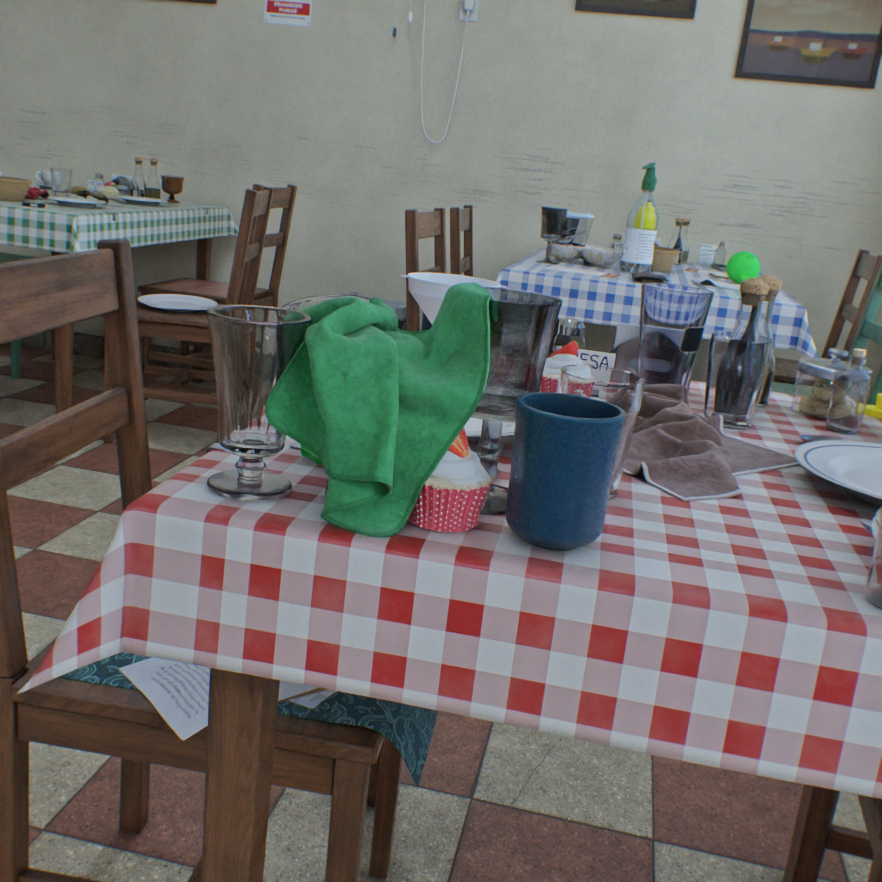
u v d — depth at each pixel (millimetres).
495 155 3959
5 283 1017
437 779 1695
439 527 731
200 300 3463
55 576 2299
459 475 723
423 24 3867
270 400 734
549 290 2754
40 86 4294
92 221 3110
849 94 3643
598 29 3769
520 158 3941
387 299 4193
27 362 4304
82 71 4238
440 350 746
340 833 1022
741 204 3809
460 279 1330
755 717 669
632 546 746
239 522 716
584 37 3786
